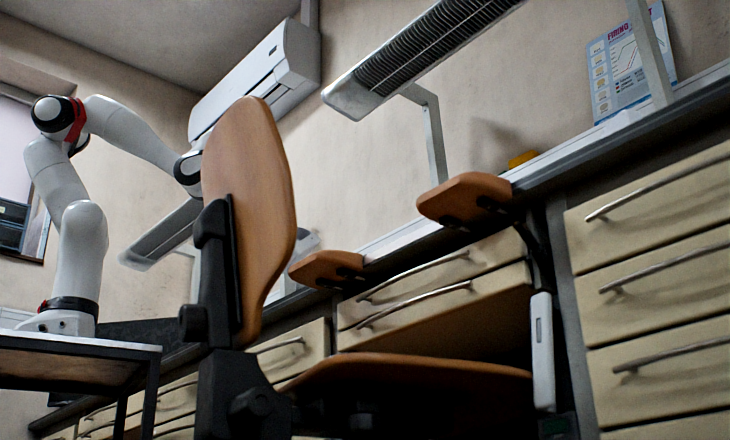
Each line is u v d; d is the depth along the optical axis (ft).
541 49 6.878
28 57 11.187
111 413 7.389
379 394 3.409
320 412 3.418
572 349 3.395
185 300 11.431
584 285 3.360
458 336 4.529
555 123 6.481
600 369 3.174
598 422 3.112
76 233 5.730
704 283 2.916
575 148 5.972
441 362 3.289
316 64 10.143
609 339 3.183
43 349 4.958
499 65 7.280
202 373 3.492
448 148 7.542
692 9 5.693
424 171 7.747
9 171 11.124
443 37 6.079
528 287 3.773
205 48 12.043
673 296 3.004
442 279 4.116
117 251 10.975
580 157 3.503
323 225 9.010
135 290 10.935
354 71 6.567
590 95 6.256
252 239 3.537
